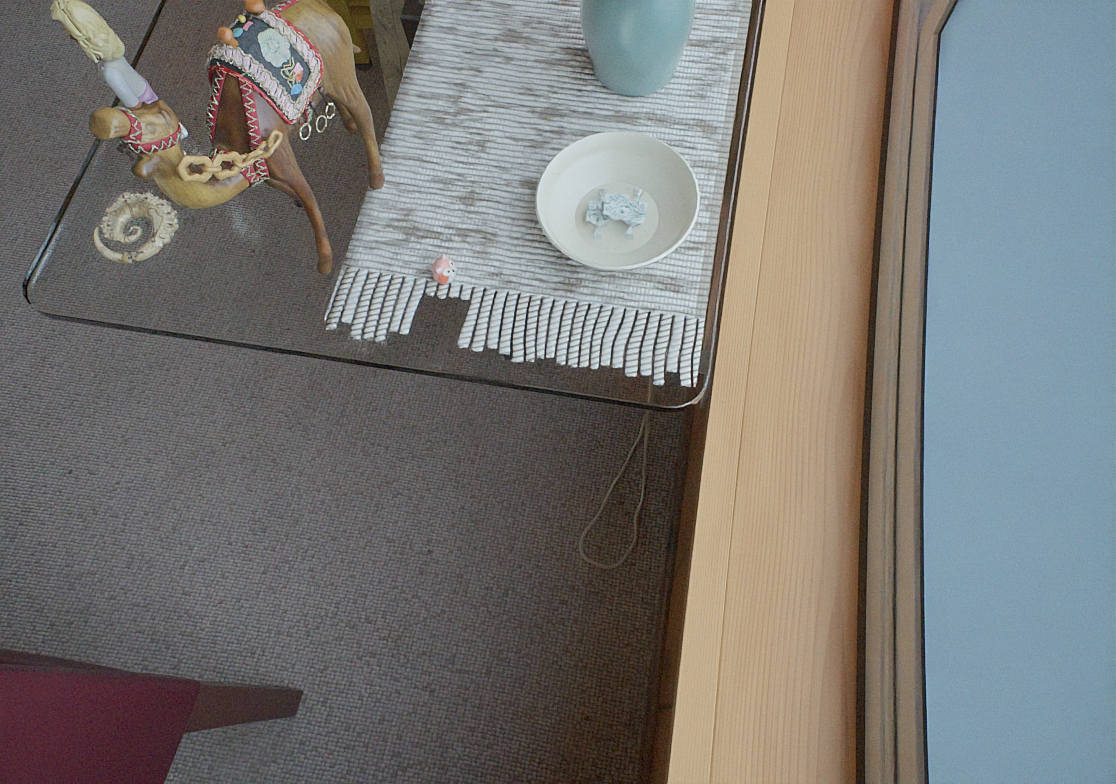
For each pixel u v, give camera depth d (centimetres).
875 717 50.7
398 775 118.1
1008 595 38.4
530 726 119.6
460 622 125.6
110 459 138.6
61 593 130.4
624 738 118.5
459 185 64.7
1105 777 30.1
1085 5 41.2
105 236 63.5
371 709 121.5
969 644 41.9
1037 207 41.9
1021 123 45.9
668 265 61.0
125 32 175.3
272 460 137.3
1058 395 36.5
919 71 67.5
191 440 139.3
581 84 68.1
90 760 75.6
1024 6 49.0
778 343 63.2
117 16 177.0
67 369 145.5
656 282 60.5
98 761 76.7
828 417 60.6
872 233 66.7
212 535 132.8
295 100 51.9
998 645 38.8
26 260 154.4
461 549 130.0
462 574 128.4
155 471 137.5
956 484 46.1
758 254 66.4
